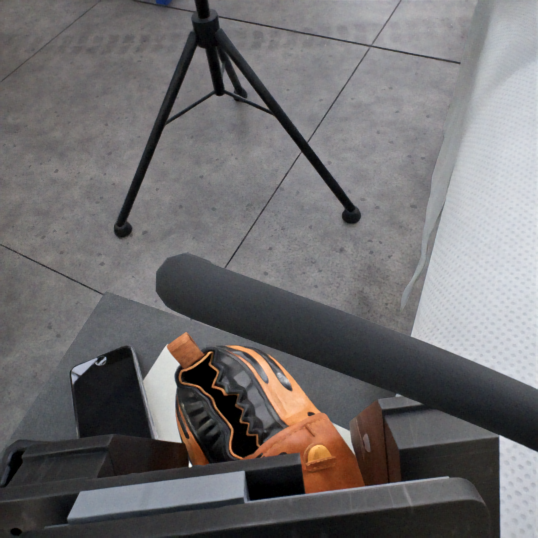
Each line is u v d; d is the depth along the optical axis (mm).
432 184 868
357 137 1463
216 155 1486
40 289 1268
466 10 1783
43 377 1122
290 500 99
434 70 1604
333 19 1846
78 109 1698
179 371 209
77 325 1192
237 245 1279
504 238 314
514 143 363
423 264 627
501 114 395
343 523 94
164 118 1134
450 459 115
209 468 112
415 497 94
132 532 97
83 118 1666
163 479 111
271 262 1236
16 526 113
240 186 1400
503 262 303
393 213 1282
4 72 1889
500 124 387
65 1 2171
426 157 1384
